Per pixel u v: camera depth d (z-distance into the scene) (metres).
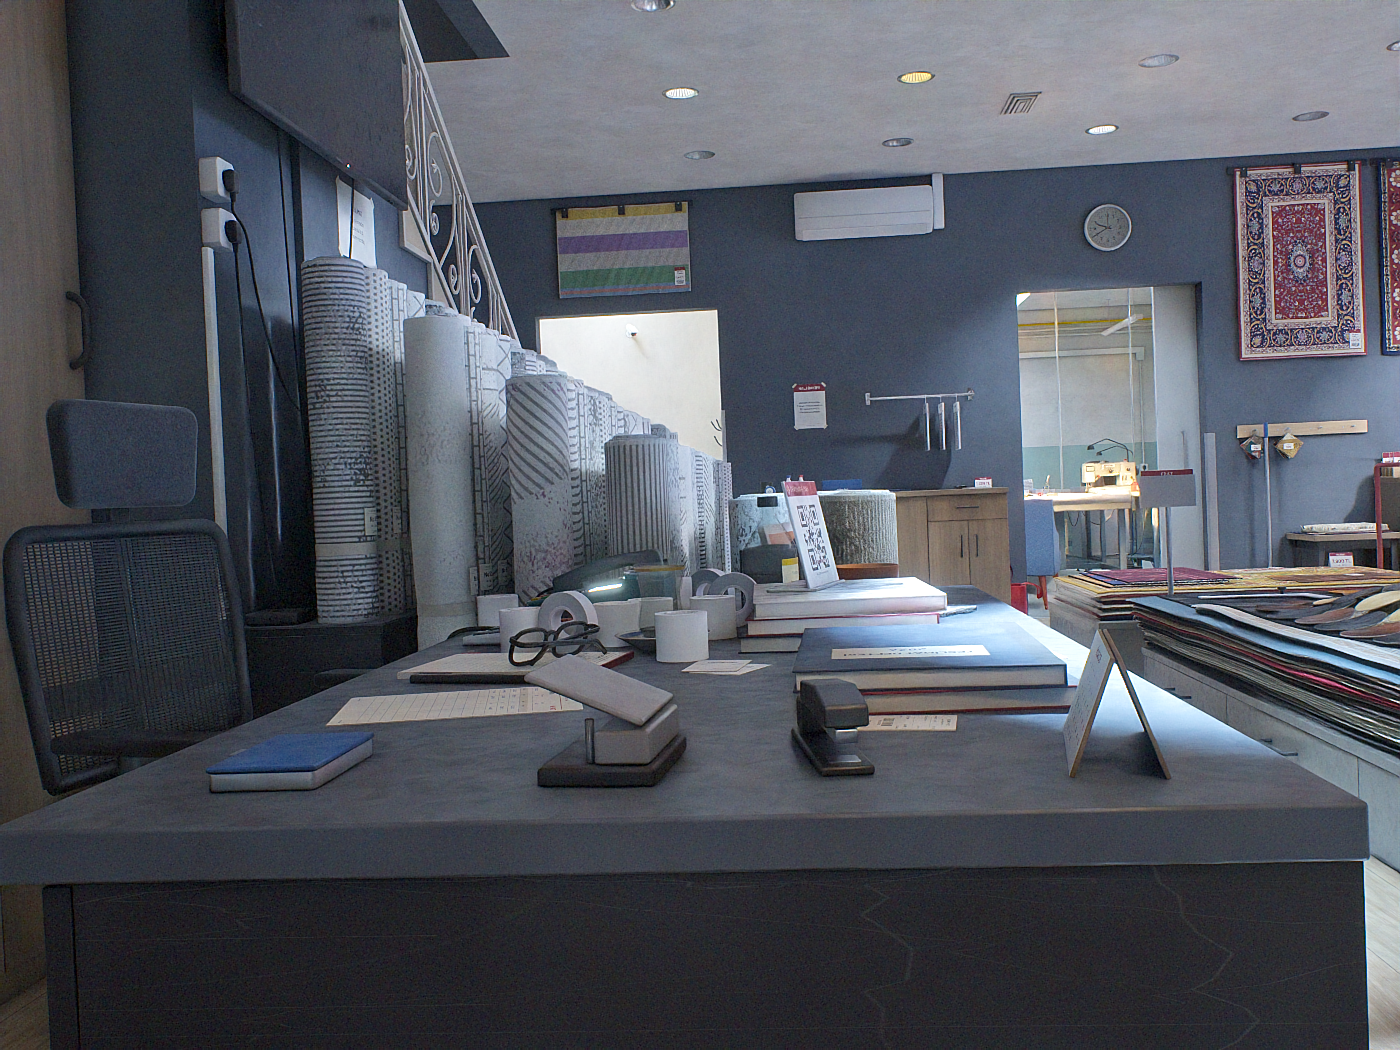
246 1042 0.723
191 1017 0.725
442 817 0.716
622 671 1.291
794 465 8.558
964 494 8.461
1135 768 0.765
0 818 2.381
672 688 1.162
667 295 8.598
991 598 1.939
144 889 0.725
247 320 2.938
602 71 6.128
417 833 0.707
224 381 2.808
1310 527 8.087
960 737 0.881
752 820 0.692
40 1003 2.442
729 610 1.549
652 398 11.686
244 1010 0.722
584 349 11.725
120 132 2.725
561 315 8.662
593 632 1.367
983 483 8.347
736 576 1.675
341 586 2.749
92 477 1.904
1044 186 8.384
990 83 6.560
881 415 8.504
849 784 0.755
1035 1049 0.688
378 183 3.480
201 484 2.729
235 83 2.628
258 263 3.011
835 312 8.512
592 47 5.798
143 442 2.005
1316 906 0.674
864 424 8.514
